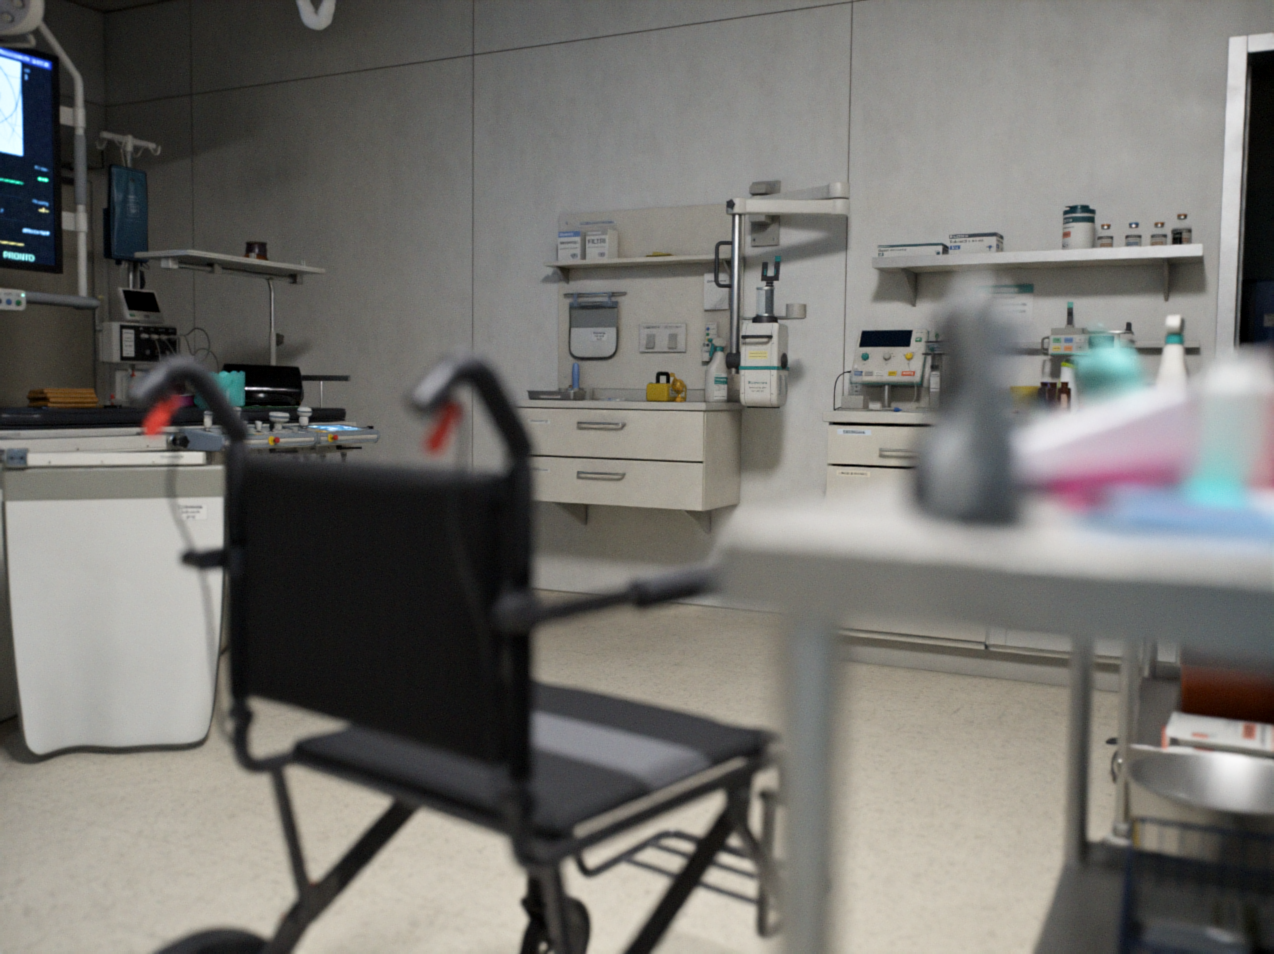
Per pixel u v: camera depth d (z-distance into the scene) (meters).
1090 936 1.439
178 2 6.172
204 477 3.079
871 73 4.567
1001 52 4.348
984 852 2.472
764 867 1.469
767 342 4.301
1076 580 0.451
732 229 4.395
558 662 4.155
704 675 3.990
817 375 4.729
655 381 5.035
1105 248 4.003
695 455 4.547
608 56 5.070
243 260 4.642
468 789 1.279
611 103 5.075
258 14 5.933
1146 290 4.172
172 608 3.067
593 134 5.122
